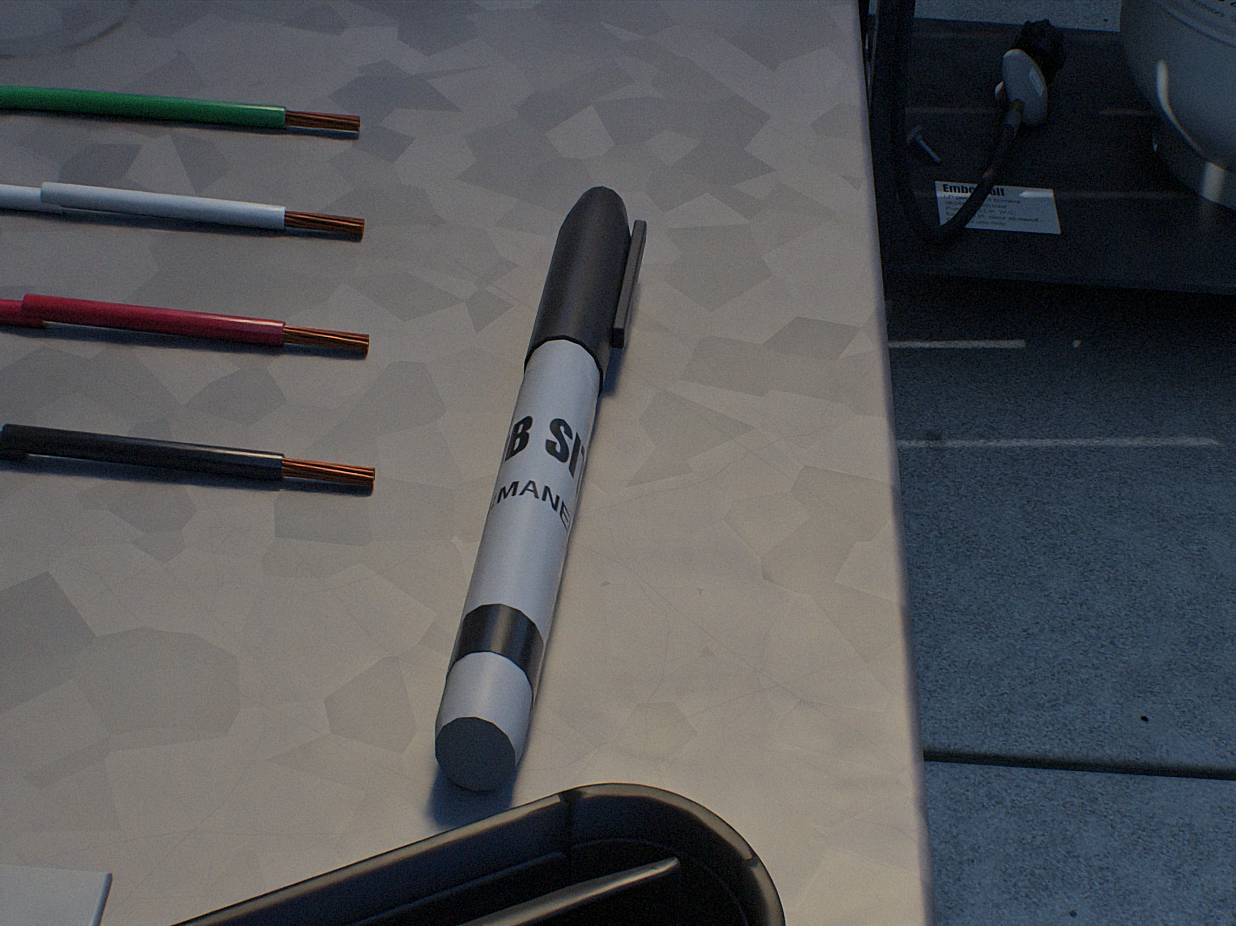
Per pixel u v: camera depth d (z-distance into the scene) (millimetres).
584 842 173
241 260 434
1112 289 2204
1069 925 1586
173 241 438
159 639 353
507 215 451
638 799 172
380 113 479
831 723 346
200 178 456
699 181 464
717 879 171
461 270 435
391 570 368
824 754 340
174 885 315
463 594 364
